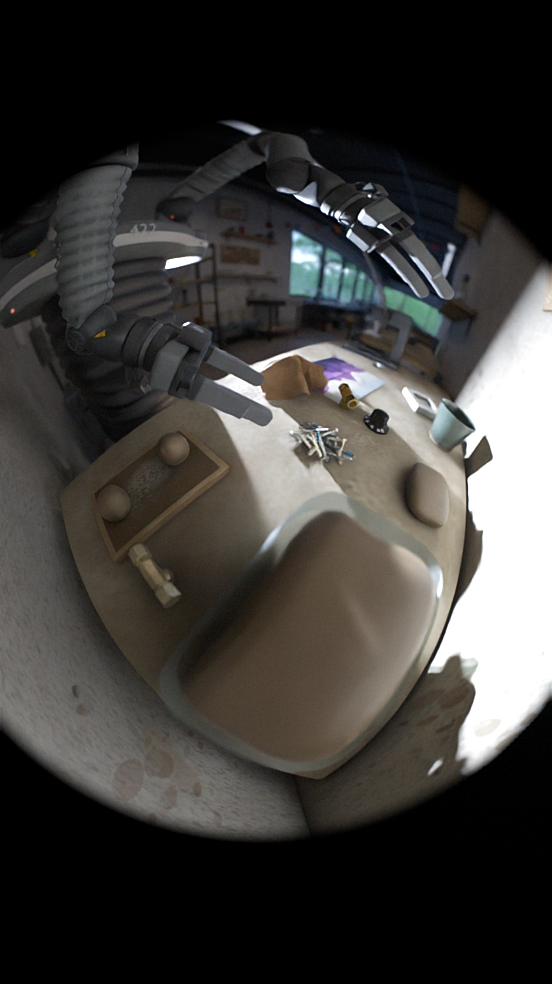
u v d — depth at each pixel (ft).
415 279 0.376
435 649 0.391
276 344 9.505
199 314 7.143
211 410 1.159
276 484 0.851
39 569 0.408
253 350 8.714
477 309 0.831
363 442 1.028
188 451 0.824
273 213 3.605
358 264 11.392
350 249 8.868
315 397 1.277
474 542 0.585
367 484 0.860
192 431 1.045
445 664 0.275
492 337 0.613
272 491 0.831
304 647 0.241
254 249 5.582
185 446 0.790
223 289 6.838
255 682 0.204
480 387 0.960
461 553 0.615
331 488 0.844
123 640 0.434
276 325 10.468
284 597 0.302
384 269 10.659
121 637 0.439
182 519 0.745
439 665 0.298
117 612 0.495
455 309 1.343
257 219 3.767
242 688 0.196
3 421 0.427
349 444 1.011
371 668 0.196
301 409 1.179
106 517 0.592
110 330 0.404
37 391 1.184
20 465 0.576
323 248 7.862
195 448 0.906
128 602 0.528
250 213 3.246
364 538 0.373
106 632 0.551
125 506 0.637
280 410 1.163
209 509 0.776
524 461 0.334
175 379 0.565
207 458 0.870
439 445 1.043
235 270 6.257
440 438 1.007
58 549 0.650
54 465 1.145
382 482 0.869
